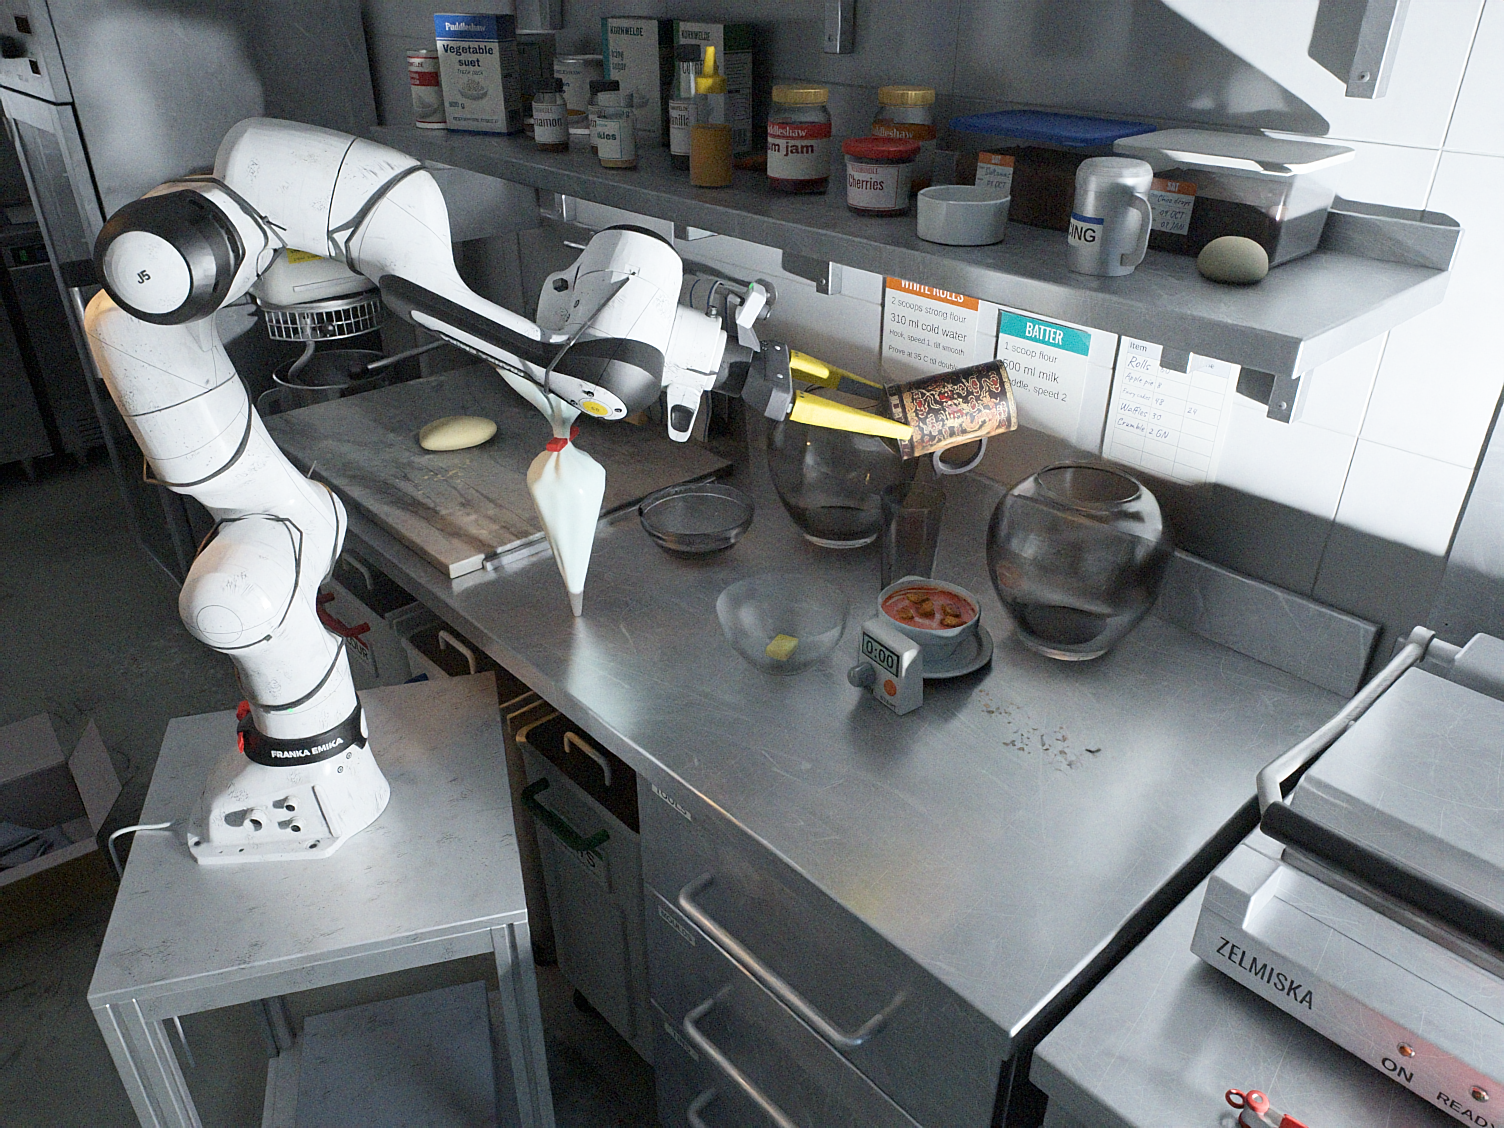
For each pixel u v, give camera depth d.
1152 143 1.151
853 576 1.568
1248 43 1.175
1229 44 1.189
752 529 1.695
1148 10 1.241
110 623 3.144
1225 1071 0.875
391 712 1.484
